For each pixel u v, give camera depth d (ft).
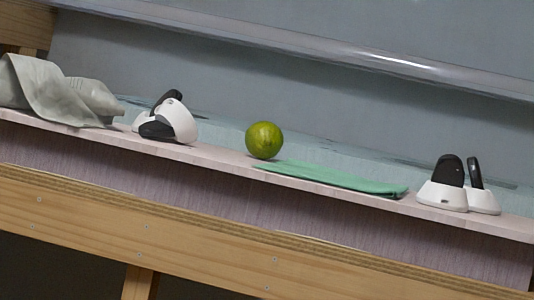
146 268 5.375
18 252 7.980
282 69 7.538
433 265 5.136
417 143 7.338
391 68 7.144
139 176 5.460
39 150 5.570
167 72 7.719
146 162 5.452
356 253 5.144
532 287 5.222
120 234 5.400
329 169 5.791
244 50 7.596
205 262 5.305
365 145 7.415
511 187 6.267
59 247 7.908
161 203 5.412
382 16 7.384
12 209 5.527
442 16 7.296
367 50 7.198
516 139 7.194
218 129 6.160
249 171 5.241
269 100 7.559
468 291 5.029
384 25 7.382
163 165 5.430
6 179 5.534
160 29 7.729
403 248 5.165
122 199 5.396
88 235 5.437
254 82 7.582
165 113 5.673
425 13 7.321
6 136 5.618
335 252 5.165
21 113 5.569
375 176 5.967
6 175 5.533
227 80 7.624
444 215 5.042
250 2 7.584
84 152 5.518
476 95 7.250
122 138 5.390
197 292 7.681
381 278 5.118
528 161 7.178
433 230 5.137
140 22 7.552
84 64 7.856
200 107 7.668
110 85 7.814
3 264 8.007
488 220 5.178
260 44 7.353
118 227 5.402
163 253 5.351
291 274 5.212
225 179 5.361
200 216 5.309
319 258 5.182
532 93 6.950
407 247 5.161
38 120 5.479
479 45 7.243
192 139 5.725
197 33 7.469
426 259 5.145
